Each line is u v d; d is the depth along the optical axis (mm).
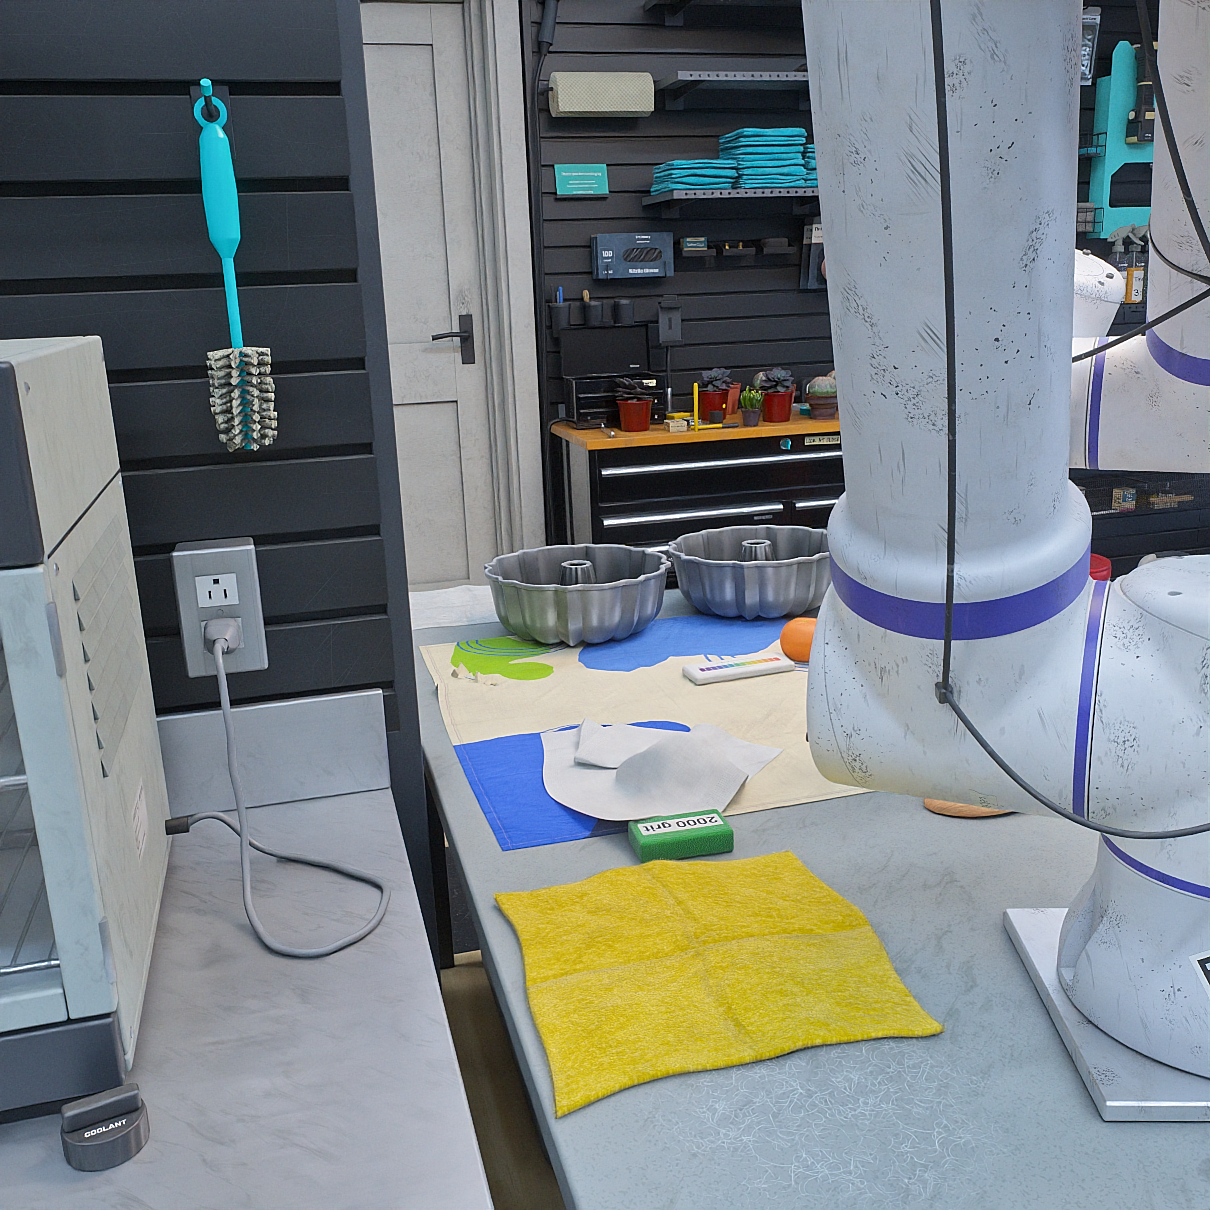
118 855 756
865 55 545
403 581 1115
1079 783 721
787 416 3411
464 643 1659
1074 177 590
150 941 850
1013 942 877
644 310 3636
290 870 991
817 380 3412
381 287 1045
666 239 3518
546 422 3604
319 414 1058
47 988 683
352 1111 699
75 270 978
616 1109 721
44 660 635
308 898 944
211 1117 698
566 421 3523
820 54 568
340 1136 679
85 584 728
